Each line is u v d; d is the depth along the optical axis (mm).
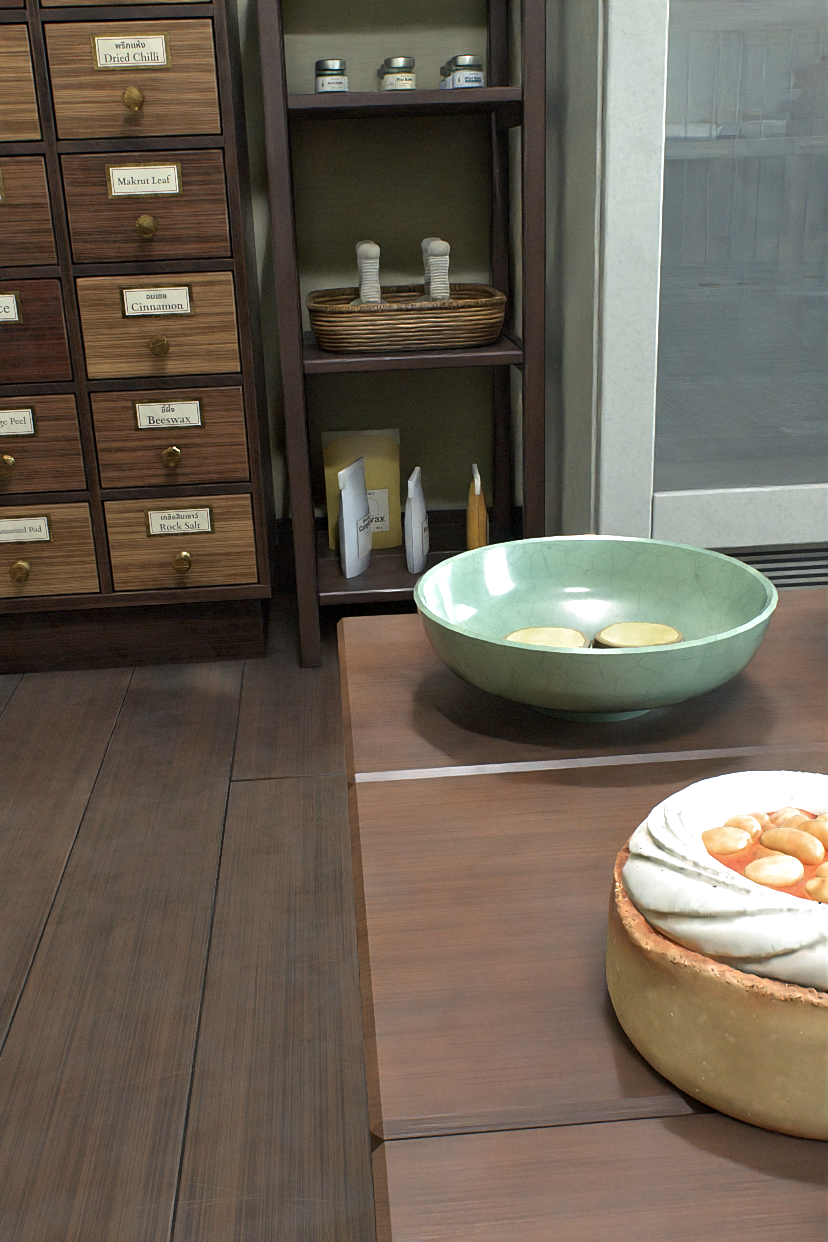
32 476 1771
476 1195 255
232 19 1737
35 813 1496
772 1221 246
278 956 1205
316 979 1169
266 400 2088
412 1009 312
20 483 1773
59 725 1736
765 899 272
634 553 536
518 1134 271
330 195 2027
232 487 1797
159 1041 1092
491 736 460
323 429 2159
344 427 2160
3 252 1665
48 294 1688
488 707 485
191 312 1709
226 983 1168
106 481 1782
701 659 424
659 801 409
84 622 1900
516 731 464
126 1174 947
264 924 1257
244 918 1269
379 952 336
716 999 263
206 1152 966
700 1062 271
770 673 507
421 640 557
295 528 1824
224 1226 897
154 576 1836
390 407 2155
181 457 1779
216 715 1748
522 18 1624
